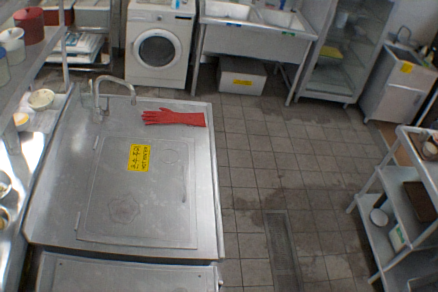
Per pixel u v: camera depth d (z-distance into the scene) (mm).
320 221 2375
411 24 3073
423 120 3301
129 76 3151
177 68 3125
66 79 1574
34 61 1085
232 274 1965
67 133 1466
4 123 884
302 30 2970
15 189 1181
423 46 3273
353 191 2657
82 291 868
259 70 3347
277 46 2912
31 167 1280
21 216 1019
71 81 3145
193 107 1757
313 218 2390
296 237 2242
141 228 1165
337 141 3121
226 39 2842
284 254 2197
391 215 2249
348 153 3016
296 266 2065
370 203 2313
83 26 2887
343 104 3650
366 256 2177
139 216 1201
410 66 2805
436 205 1465
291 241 2212
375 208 2225
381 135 3337
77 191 1245
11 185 1129
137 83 3215
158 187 1317
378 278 2038
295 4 3176
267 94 3505
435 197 1483
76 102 1638
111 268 949
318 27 2877
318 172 2761
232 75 3251
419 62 2969
